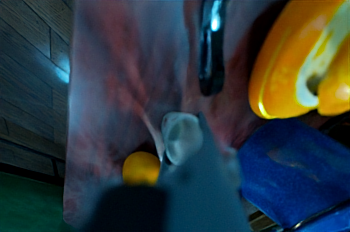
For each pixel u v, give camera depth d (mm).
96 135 140
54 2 317
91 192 202
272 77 99
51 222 505
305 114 182
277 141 164
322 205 130
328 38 80
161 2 86
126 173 145
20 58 369
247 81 134
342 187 120
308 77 94
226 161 55
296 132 156
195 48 106
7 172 368
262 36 110
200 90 122
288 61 90
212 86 103
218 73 98
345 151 129
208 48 95
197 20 95
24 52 363
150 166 140
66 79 422
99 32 89
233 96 142
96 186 195
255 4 96
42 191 404
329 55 84
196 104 139
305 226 146
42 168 633
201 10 92
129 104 125
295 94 98
